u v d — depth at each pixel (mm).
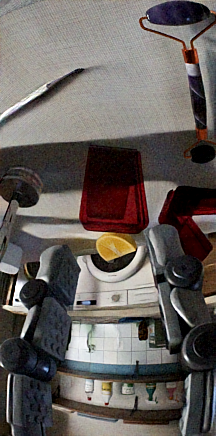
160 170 201
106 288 1203
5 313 1881
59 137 171
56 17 86
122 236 266
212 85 122
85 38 101
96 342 1510
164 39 99
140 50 108
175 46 102
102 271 1244
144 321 1183
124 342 1426
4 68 114
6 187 193
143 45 104
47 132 167
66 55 112
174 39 91
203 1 66
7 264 312
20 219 281
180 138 168
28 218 277
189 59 98
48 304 60
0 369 1432
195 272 54
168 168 198
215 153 161
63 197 238
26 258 401
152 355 1265
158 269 62
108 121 159
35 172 201
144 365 1230
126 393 998
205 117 133
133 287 1137
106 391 1064
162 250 66
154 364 1206
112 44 106
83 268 1361
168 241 69
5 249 160
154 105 144
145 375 1162
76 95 139
